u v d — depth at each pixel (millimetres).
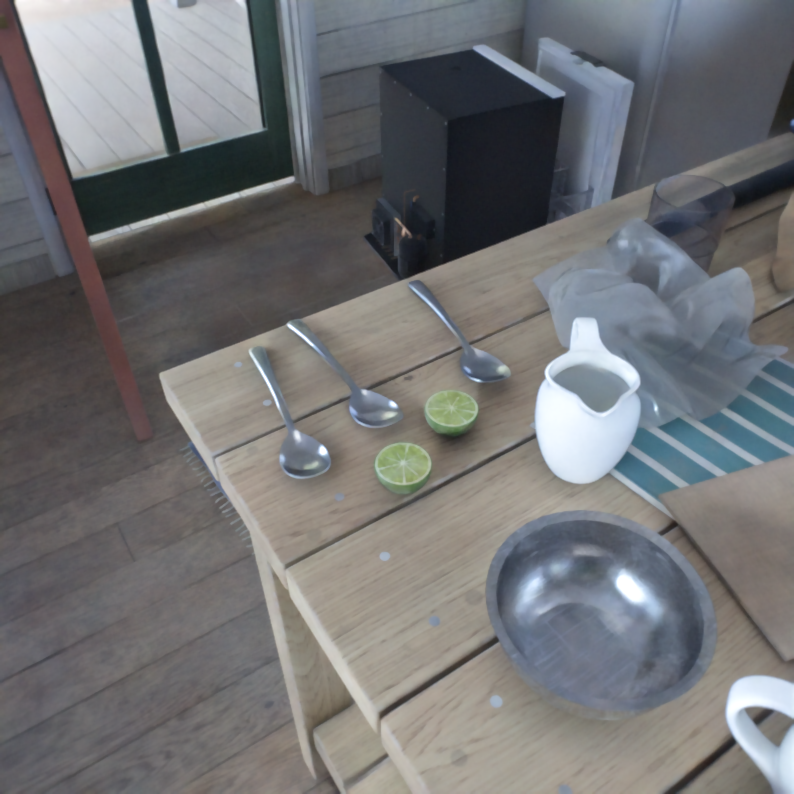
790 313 782
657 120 2488
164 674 1445
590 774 450
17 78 1285
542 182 2217
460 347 753
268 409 687
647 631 504
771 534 569
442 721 475
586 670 494
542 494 609
